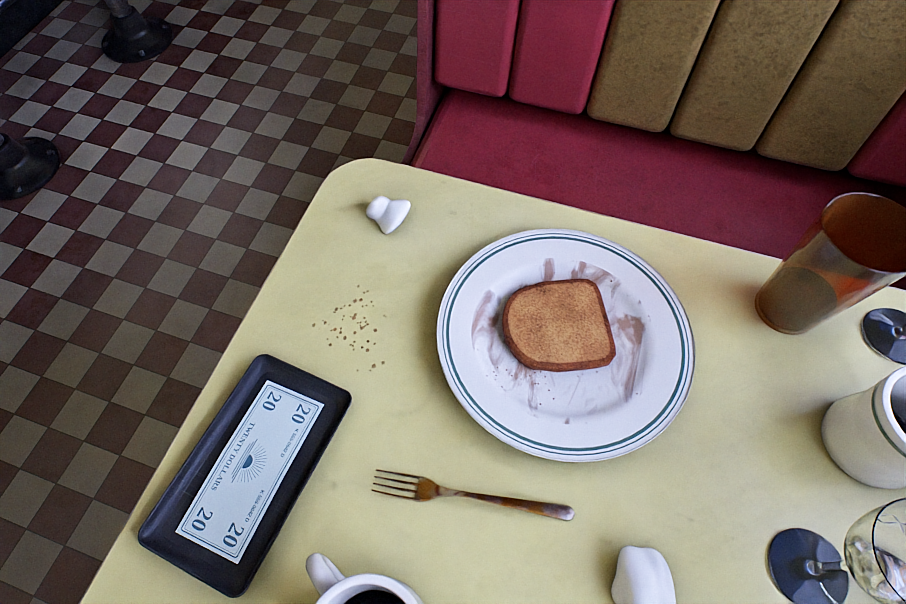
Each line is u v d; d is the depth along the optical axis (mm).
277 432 545
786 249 985
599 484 522
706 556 490
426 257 650
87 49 2001
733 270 634
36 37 2040
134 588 486
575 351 566
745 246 990
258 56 1963
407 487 524
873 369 572
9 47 2002
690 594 476
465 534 503
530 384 562
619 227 666
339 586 401
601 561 490
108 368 1389
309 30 2029
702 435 543
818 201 1036
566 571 487
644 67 953
